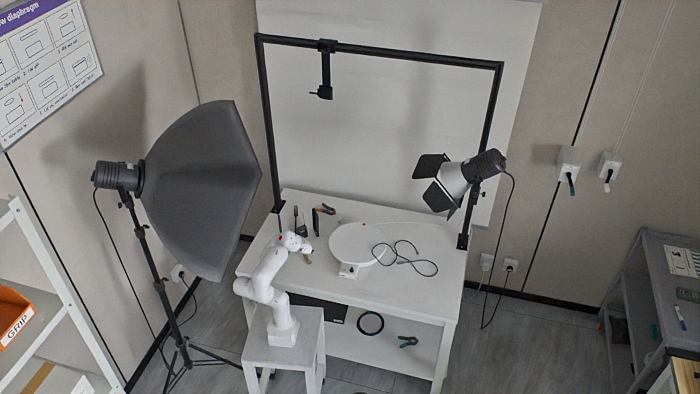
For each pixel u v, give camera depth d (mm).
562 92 2407
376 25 2360
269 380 2900
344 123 2750
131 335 2775
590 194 2717
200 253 1979
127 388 2799
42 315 1536
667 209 2645
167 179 1851
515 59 2288
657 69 2219
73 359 2335
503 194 2867
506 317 3235
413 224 2790
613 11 2121
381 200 3029
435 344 2830
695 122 2318
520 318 3230
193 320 3208
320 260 2586
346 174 2973
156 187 1881
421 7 2254
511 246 3094
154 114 2626
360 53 2147
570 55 2288
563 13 2183
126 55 2330
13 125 1783
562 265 3081
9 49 1708
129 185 1909
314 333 2375
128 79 2376
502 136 2548
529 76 2401
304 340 2347
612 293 2962
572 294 3209
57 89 1953
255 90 2870
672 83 2238
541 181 2748
